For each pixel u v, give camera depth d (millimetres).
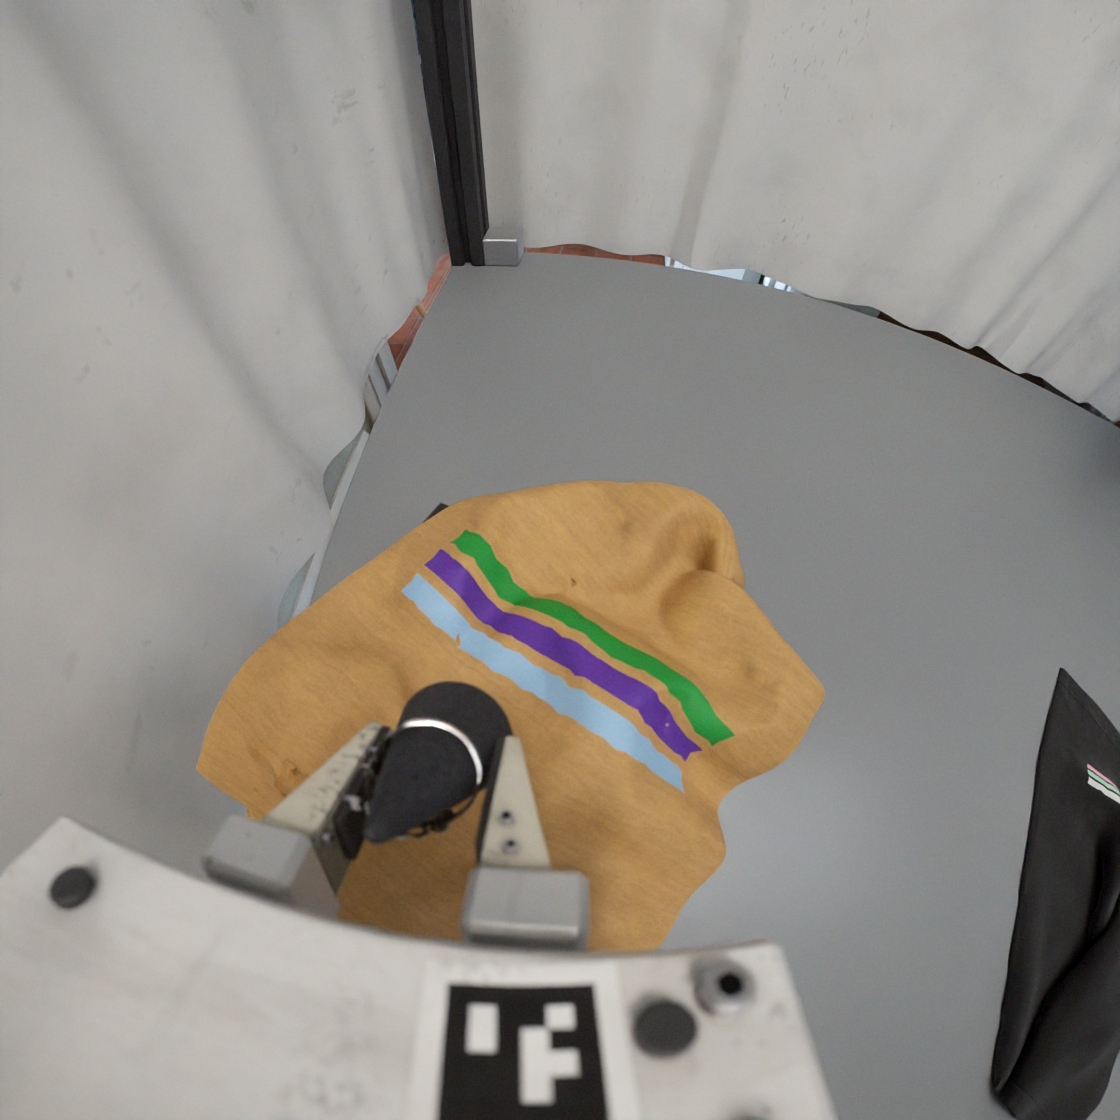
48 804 104
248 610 262
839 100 267
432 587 199
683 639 199
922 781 259
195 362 167
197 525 210
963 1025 175
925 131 255
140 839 148
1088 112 170
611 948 143
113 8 62
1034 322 393
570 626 188
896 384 419
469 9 223
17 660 102
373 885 125
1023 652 297
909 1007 188
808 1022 193
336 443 350
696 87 296
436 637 196
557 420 373
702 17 230
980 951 199
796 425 382
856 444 377
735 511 343
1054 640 301
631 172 388
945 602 316
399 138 295
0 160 54
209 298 180
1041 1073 130
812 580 321
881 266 418
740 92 279
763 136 318
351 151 249
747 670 182
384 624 200
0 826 81
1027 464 389
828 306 470
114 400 137
